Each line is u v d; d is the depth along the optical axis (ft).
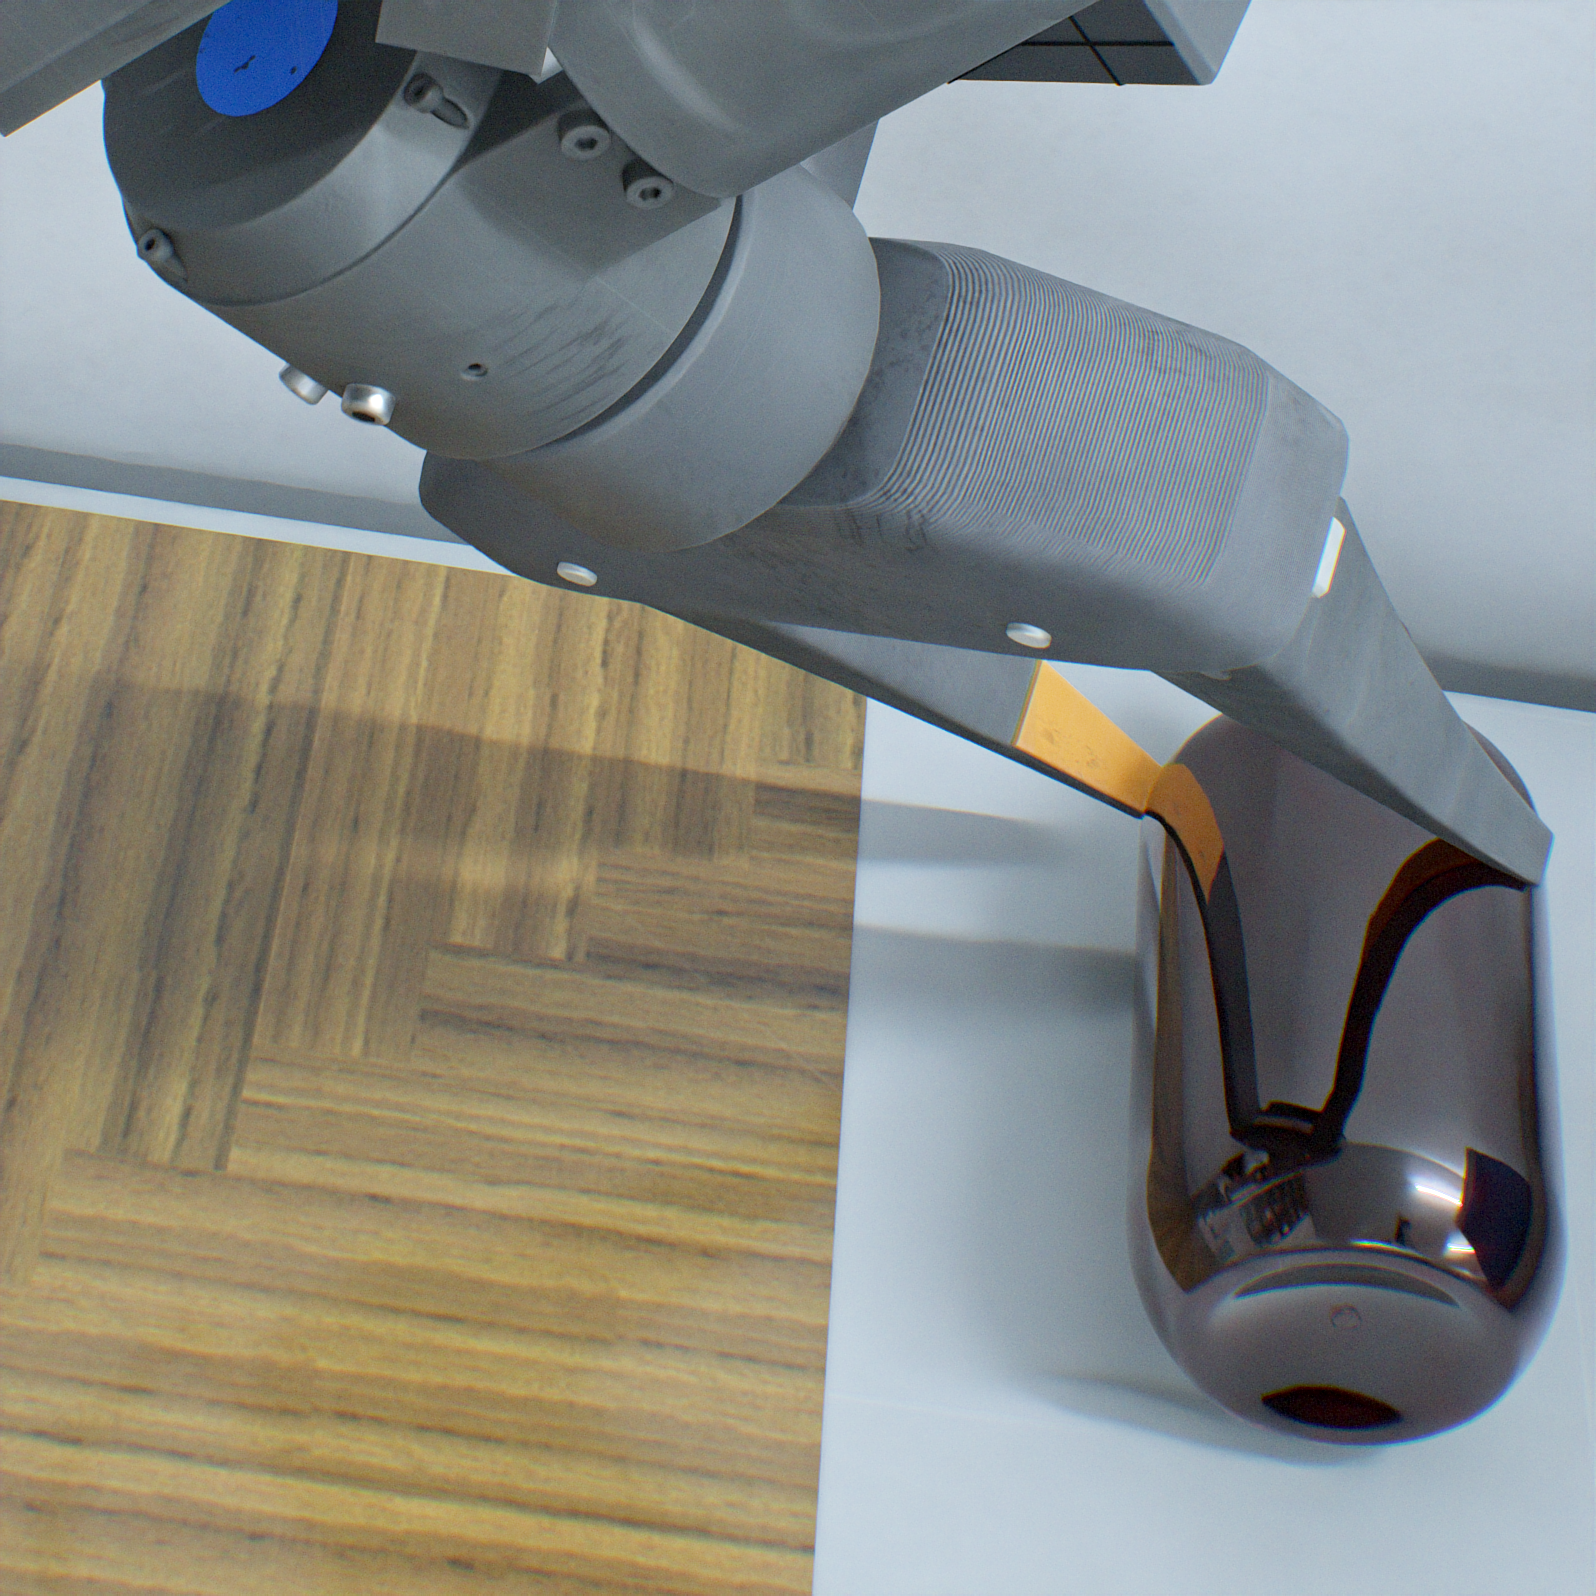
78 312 2.315
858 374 1.614
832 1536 1.866
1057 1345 1.960
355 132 1.428
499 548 1.830
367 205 1.432
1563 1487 1.931
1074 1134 2.058
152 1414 1.873
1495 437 2.272
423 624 2.277
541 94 1.423
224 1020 2.050
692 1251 1.975
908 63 1.393
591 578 1.804
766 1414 1.909
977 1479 1.898
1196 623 1.592
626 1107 2.037
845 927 2.143
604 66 1.387
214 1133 1.997
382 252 1.438
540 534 1.771
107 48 1.411
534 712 2.235
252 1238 1.952
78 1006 2.047
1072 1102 2.074
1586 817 2.267
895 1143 2.041
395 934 2.105
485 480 1.738
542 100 1.421
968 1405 1.928
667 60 1.382
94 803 2.150
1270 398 1.603
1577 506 2.299
